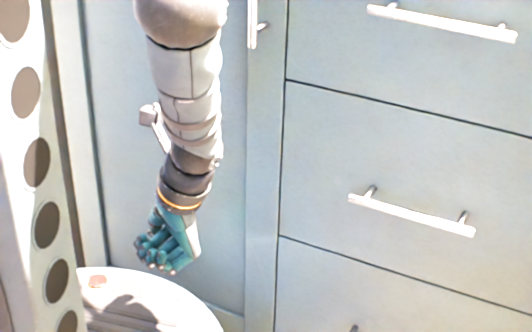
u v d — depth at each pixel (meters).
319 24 0.867
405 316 1.028
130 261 1.272
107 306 1.069
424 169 0.897
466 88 0.820
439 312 0.996
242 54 0.950
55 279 0.744
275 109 0.958
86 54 1.080
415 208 0.932
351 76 0.882
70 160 1.276
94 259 1.306
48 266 0.725
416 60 0.832
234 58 0.959
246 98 0.982
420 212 0.931
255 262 1.115
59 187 0.721
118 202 1.210
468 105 0.829
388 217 0.958
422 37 0.814
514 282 0.915
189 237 0.888
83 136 1.160
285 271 1.095
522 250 0.887
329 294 1.076
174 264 0.928
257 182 1.035
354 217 0.985
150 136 1.100
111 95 1.097
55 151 0.701
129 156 1.143
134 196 1.183
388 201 0.946
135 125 1.104
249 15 0.856
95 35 1.053
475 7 0.769
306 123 0.946
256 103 0.968
